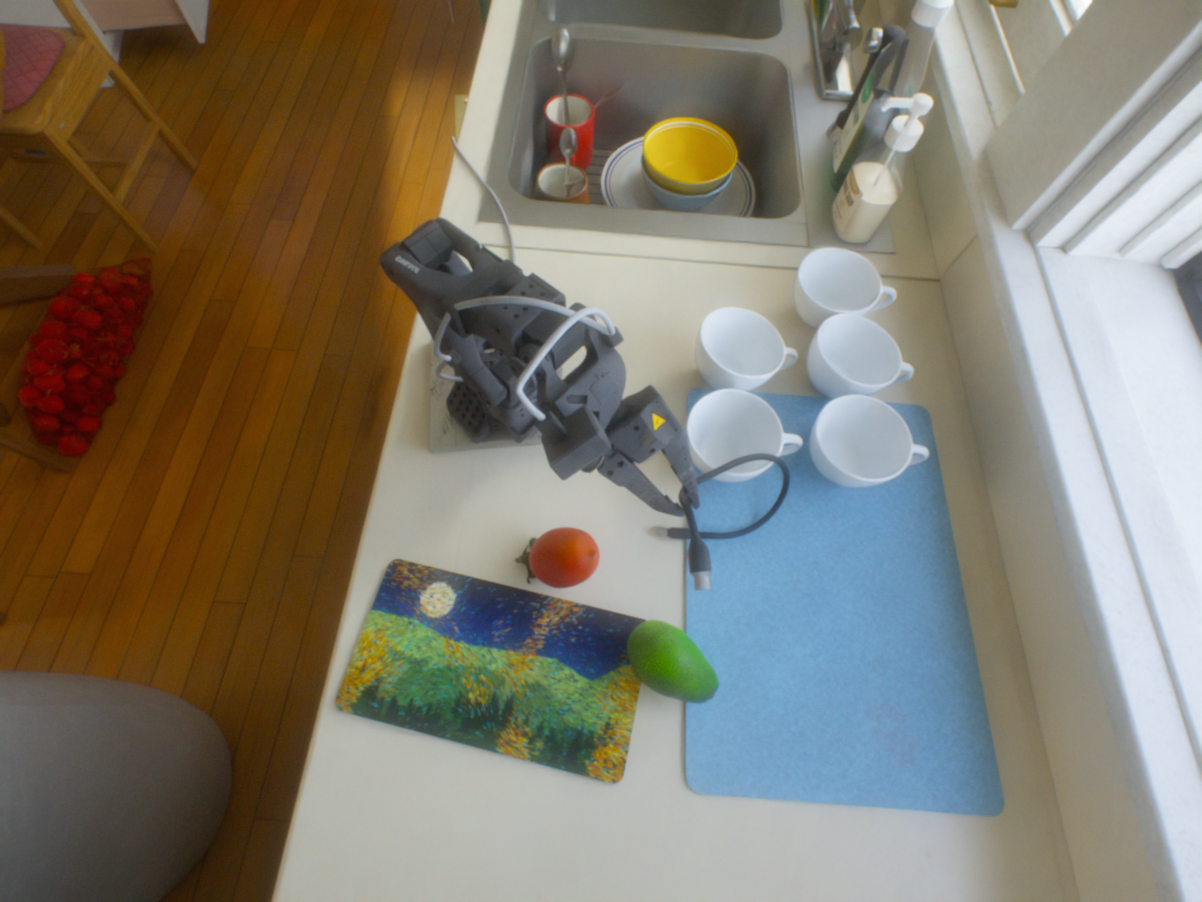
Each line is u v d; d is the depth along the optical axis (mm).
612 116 985
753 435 577
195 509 1497
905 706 499
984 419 600
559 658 506
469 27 2374
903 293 692
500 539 552
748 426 578
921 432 611
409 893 436
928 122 754
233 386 1649
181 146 1924
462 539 550
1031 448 533
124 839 894
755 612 528
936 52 711
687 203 872
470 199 732
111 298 1616
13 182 1942
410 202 1964
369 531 551
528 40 864
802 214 736
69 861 797
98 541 1455
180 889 1170
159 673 1334
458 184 742
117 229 1873
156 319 1735
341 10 2393
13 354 1669
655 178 861
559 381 360
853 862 454
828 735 488
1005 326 551
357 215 1932
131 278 1679
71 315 1567
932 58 719
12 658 1337
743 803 468
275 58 2252
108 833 863
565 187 823
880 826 465
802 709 496
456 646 508
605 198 919
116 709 978
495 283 376
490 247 701
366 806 459
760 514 567
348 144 2069
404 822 455
